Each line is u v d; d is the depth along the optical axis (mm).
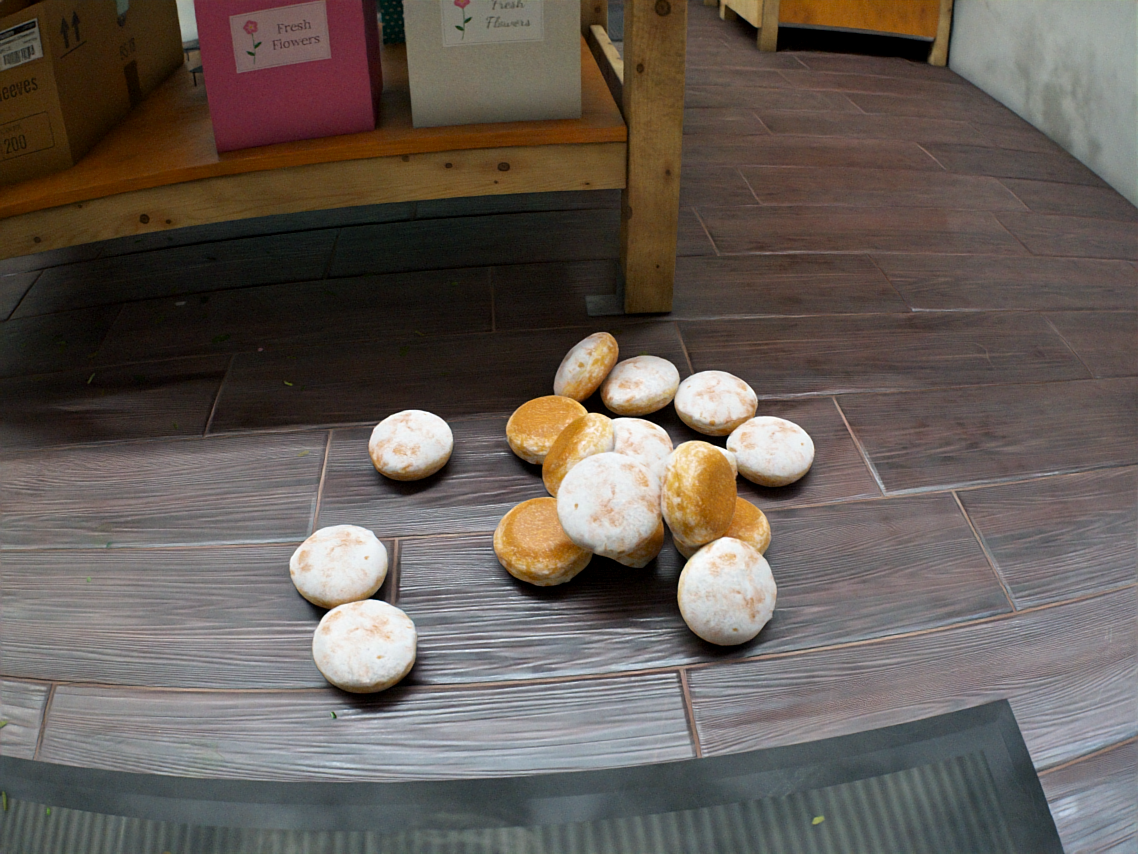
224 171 870
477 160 909
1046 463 829
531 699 635
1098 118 1502
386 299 1093
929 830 520
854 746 586
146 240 1279
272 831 532
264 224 1292
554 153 912
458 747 601
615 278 1124
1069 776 539
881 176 1428
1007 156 1574
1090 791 523
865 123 1662
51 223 879
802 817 541
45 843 492
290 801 554
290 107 868
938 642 659
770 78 1895
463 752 597
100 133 982
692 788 566
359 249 1206
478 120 906
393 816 549
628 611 701
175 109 1055
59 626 670
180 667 646
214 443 873
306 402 926
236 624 686
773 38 2084
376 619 641
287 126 881
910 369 963
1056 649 639
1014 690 612
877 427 881
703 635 649
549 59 867
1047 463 829
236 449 865
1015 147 1627
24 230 877
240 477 831
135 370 984
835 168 1447
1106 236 1297
